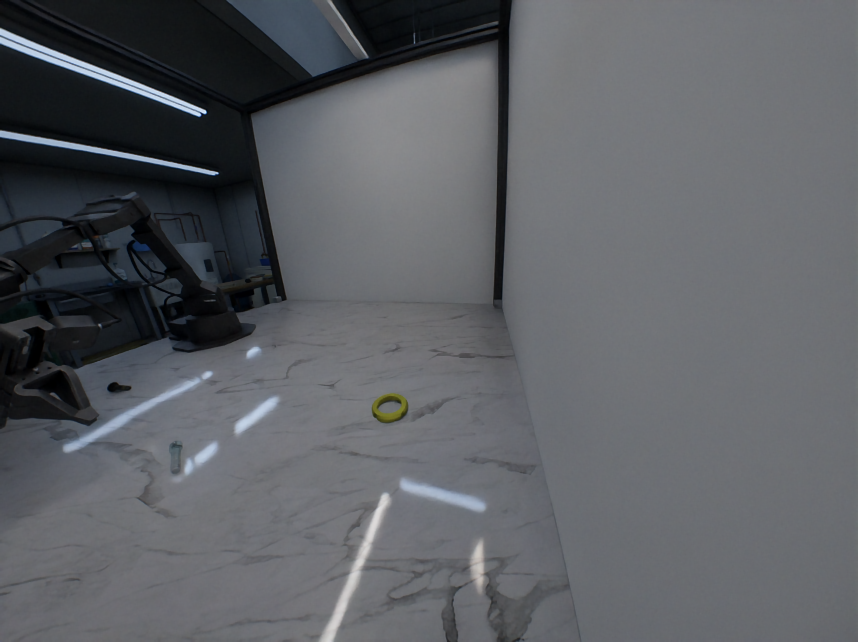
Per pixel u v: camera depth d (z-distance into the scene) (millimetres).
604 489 121
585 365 155
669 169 82
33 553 162
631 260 107
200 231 4025
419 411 340
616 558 103
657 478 84
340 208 930
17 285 255
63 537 176
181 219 3725
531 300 335
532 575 158
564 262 201
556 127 220
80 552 167
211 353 573
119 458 266
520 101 436
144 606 140
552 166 236
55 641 119
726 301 61
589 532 132
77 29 443
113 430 314
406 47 675
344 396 383
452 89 702
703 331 68
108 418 339
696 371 70
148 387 427
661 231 87
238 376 459
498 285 823
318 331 690
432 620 140
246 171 3505
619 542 102
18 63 1045
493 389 379
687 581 64
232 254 4546
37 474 236
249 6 1110
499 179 718
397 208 866
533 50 308
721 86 58
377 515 207
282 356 539
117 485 231
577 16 156
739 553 50
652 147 91
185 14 1023
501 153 696
